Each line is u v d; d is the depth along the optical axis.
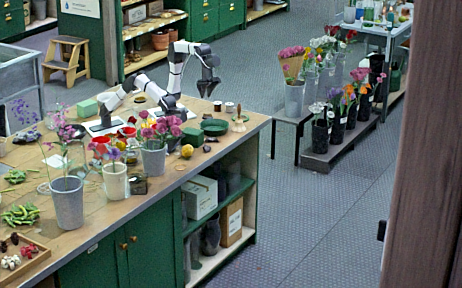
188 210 3.799
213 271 4.136
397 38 5.964
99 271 3.044
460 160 0.990
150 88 3.548
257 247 4.406
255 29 8.939
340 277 4.103
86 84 7.059
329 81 5.680
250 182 4.194
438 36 0.939
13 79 5.124
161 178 3.357
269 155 5.605
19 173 3.334
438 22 0.931
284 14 9.663
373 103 6.288
